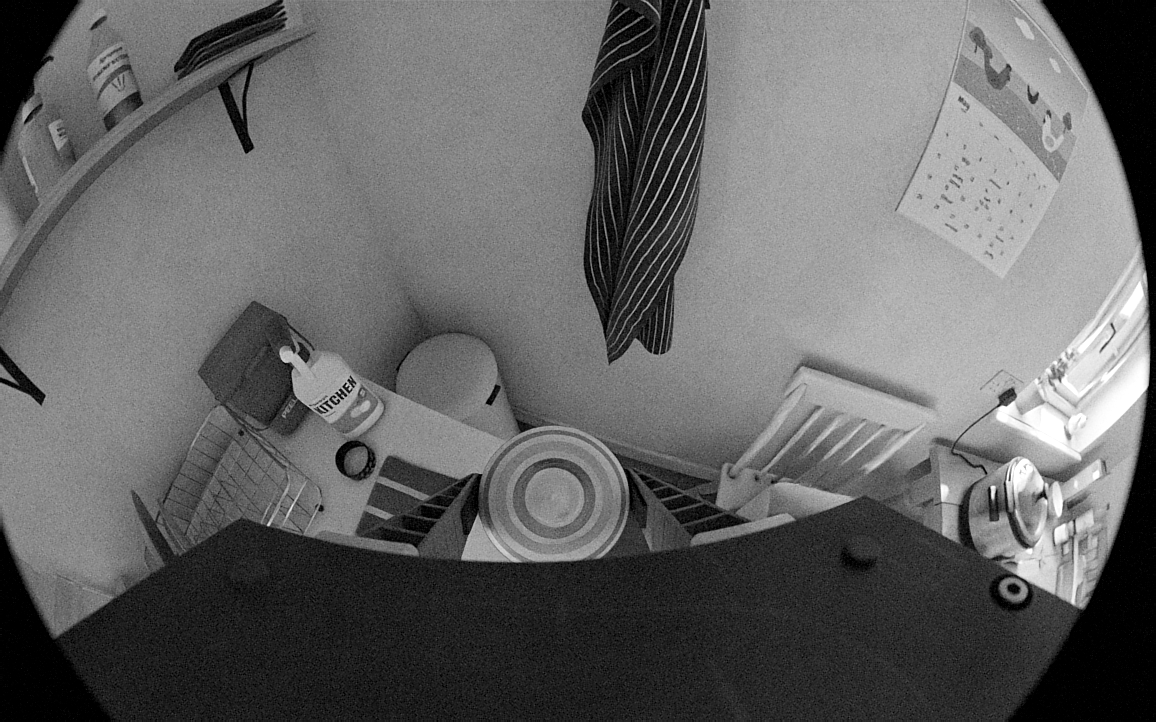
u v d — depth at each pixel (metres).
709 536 0.060
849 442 0.753
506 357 1.083
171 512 0.340
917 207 0.291
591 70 0.371
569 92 0.407
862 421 0.573
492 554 0.406
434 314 1.045
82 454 0.152
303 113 0.482
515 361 1.081
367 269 0.831
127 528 0.221
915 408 0.470
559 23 0.327
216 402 0.470
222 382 0.365
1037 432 0.298
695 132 0.302
